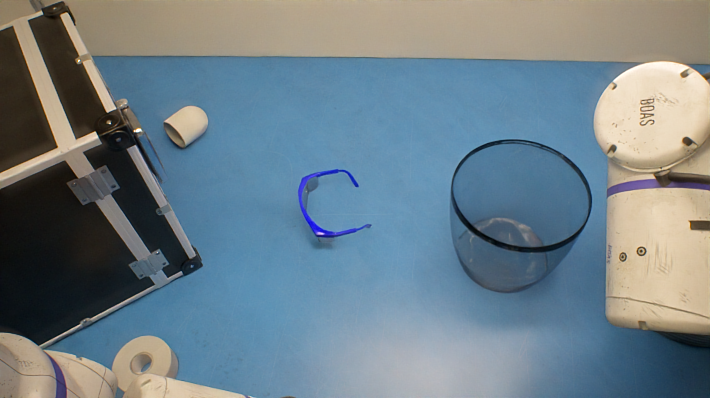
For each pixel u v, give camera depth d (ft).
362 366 2.926
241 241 3.455
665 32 4.095
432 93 4.214
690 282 1.405
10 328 2.802
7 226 2.383
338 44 4.433
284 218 3.550
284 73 4.441
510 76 4.296
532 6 4.018
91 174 2.437
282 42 4.458
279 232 3.484
